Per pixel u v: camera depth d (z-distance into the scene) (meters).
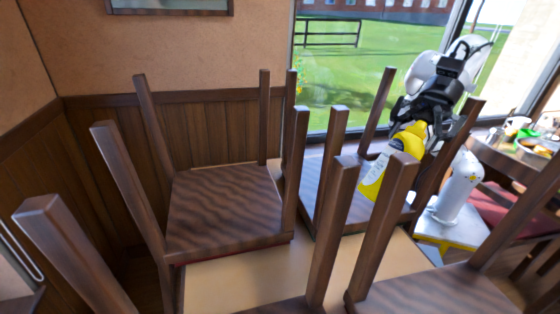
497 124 1.961
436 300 0.581
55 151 0.940
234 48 1.057
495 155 1.117
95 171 1.190
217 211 0.806
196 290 0.651
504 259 1.592
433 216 1.127
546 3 2.906
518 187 1.567
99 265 0.358
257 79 1.150
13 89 0.771
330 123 0.583
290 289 0.660
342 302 0.635
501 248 0.607
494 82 3.513
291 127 0.580
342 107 0.562
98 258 0.358
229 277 0.684
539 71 1.940
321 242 0.456
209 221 0.769
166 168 0.929
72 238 0.310
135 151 1.186
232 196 0.869
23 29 0.840
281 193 0.988
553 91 1.872
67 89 0.988
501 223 0.593
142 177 1.267
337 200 0.389
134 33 0.945
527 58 3.127
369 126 1.053
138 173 1.250
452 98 0.503
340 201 0.392
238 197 0.865
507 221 0.581
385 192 0.417
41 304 0.795
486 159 1.157
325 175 0.643
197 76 1.080
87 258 0.333
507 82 3.361
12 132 0.724
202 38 1.009
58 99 0.960
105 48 0.947
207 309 0.612
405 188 0.398
